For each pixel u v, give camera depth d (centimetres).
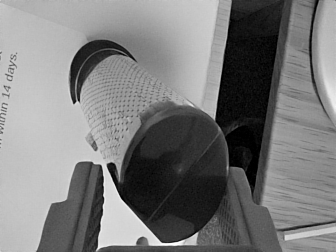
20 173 25.5
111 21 25.4
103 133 14.9
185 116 12.7
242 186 14.8
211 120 13.3
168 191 13.2
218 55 42.9
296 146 33.5
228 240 14.2
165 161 12.8
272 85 34.1
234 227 13.3
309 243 35.2
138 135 12.1
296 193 34.2
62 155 25.9
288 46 32.1
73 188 13.2
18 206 25.8
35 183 25.8
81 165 14.3
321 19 30.8
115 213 27.3
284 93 32.6
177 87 27.0
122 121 13.5
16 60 24.4
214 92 43.4
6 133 24.9
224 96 106.5
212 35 27.1
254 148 109.9
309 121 33.5
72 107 25.6
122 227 27.6
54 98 25.3
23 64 24.6
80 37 25.1
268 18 53.3
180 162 13.1
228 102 107.0
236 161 104.6
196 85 27.3
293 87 32.7
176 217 13.6
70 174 26.2
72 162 26.1
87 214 12.2
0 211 25.6
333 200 35.1
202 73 27.2
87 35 25.2
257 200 34.4
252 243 12.2
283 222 34.3
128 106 13.9
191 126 12.9
